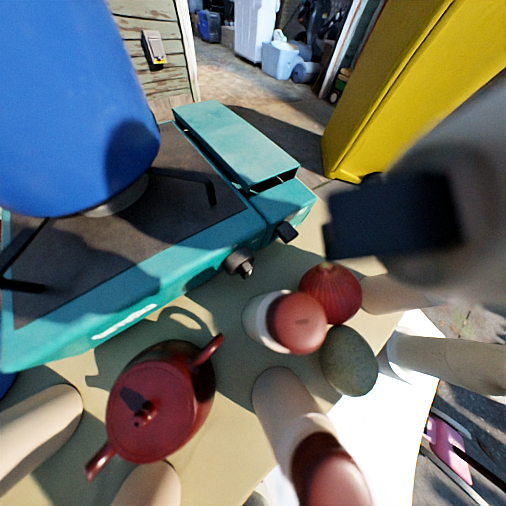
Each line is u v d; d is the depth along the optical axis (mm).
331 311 134
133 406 96
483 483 611
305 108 2113
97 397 133
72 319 100
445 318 929
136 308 122
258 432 135
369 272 222
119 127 81
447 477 600
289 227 162
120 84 72
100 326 108
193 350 141
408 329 309
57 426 107
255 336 125
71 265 114
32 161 61
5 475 89
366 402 302
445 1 543
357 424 282
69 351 109
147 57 1085
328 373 134
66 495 107
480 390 173
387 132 954
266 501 220
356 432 276
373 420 286
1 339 89
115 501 96
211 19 3414
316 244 234
